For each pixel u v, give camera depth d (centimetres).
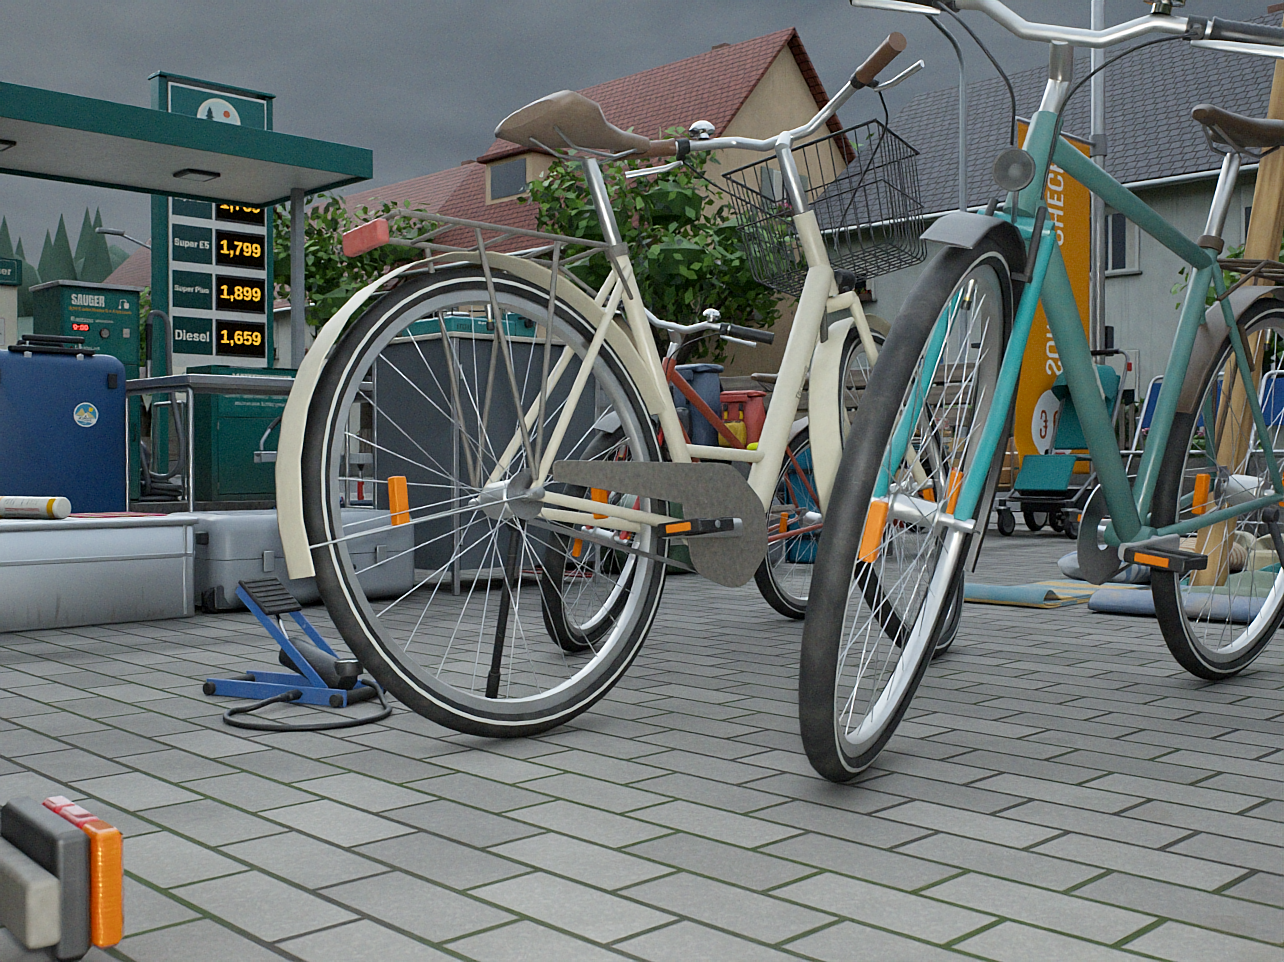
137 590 343.4
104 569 337.5
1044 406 753.7
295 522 175.4
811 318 262.4
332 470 180.8
